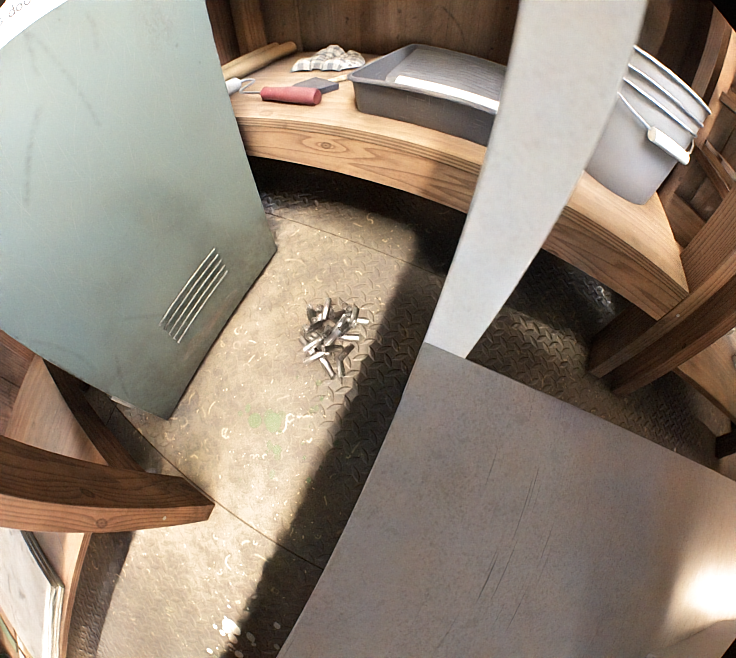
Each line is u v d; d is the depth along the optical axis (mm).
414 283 632
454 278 216
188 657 293
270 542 425
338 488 467
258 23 541
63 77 107
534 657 155
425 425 280
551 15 51
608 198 319
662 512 200
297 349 576
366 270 649
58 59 86
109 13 98
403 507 248
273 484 470
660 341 371
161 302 403
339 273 648
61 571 198
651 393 495
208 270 479
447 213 725
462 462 263
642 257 275
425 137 356
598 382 521
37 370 349
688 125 147
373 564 225
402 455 269
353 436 505
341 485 469
